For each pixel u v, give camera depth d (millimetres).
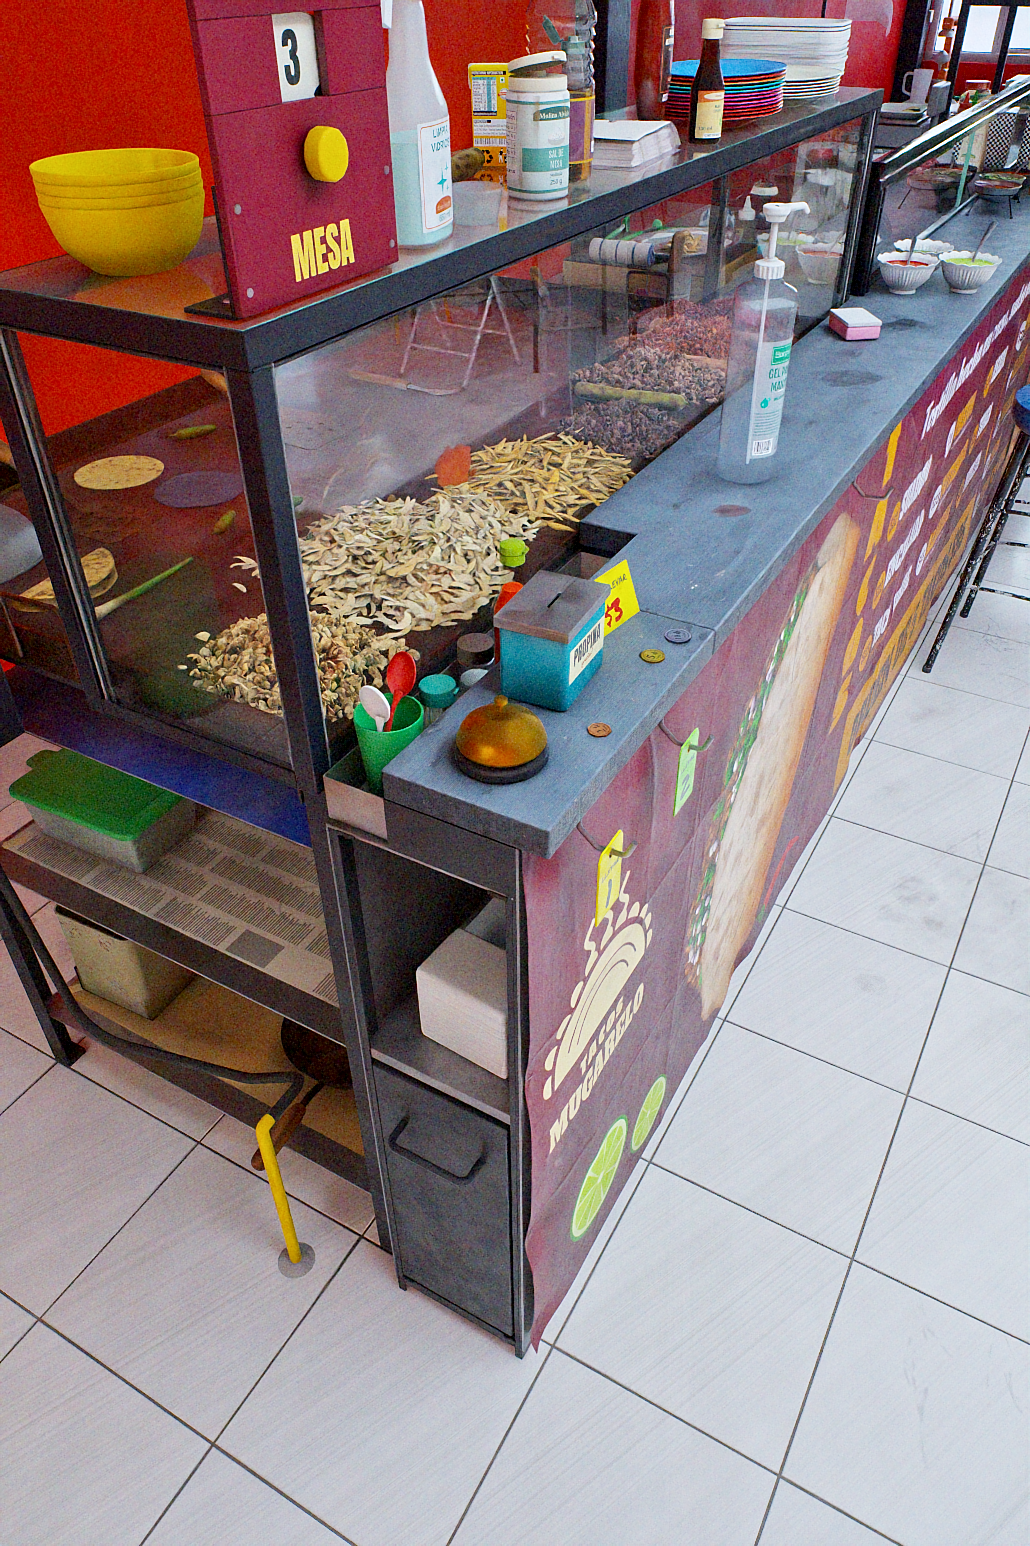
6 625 1194
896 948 2174
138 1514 1398
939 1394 1507
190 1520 1393
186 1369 1540
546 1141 1252
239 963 1499
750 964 2140
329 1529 1386
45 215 876
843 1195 1747
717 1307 1605
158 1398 1510
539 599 1029
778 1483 1423
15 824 2493
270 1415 1491
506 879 966
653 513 1395
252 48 720
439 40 3373
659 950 1461
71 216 854
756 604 1371
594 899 1138
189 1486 1424
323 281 848
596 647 1068
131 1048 1658
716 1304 1609
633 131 1328
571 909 1083
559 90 1101
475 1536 1377
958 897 2285
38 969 1861
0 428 2602
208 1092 1745
